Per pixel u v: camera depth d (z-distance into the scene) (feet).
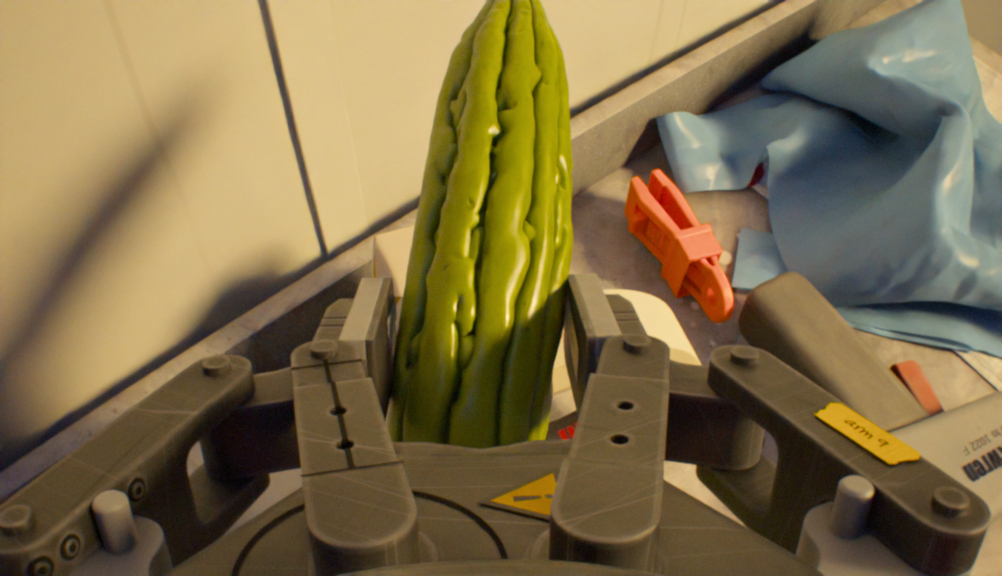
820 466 0.345
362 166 1.132
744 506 0.409
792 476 0.366
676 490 0.323
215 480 0.431
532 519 0.306
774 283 1.185
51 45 0.683
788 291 1.171
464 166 0.543
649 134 1.466
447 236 0.534
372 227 1.245
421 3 0.990
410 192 1.251
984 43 2.442
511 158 0.543
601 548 0.251
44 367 0.947
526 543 0.292
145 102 0.808
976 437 0.978
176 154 0.887
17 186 0.757
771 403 0.381
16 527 0.278
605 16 1.276
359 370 0.423
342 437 0.327
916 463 0.323
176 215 0.949
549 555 0.274
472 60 0.588
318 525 0.259
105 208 0.863
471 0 1.046
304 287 1.110
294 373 0.420
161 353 1.094
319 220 1.131
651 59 1.468
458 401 0.517
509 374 0.521
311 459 0.312
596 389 0.366
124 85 0.775
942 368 1.217
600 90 1.423
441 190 0.556
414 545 0.265
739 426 0.422
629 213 1.362
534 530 0.299
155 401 0.389
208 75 0.844
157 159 0.872
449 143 0.565
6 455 0.991
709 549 0.284
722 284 1.193
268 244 1.105
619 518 0.262
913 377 1.108
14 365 0.907
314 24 0.884
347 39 0.949
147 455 0.342
